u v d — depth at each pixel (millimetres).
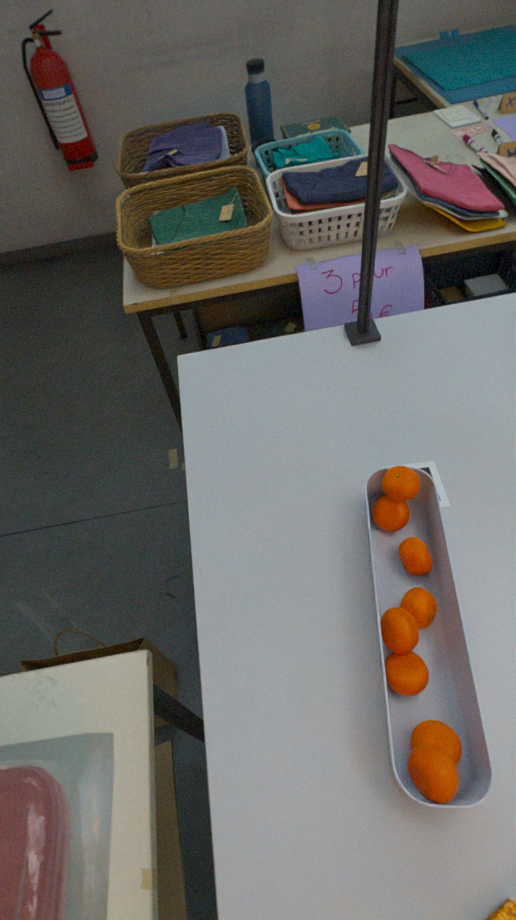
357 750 576
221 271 1276
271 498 791
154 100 2351
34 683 739
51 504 1839
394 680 578
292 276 1280
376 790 551
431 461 797
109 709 706
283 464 827
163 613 1544
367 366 939
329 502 774
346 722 594
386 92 652
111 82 2271
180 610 1543
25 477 1929
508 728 572
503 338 942
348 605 676
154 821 637
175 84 2313
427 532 718
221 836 543
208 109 2413
